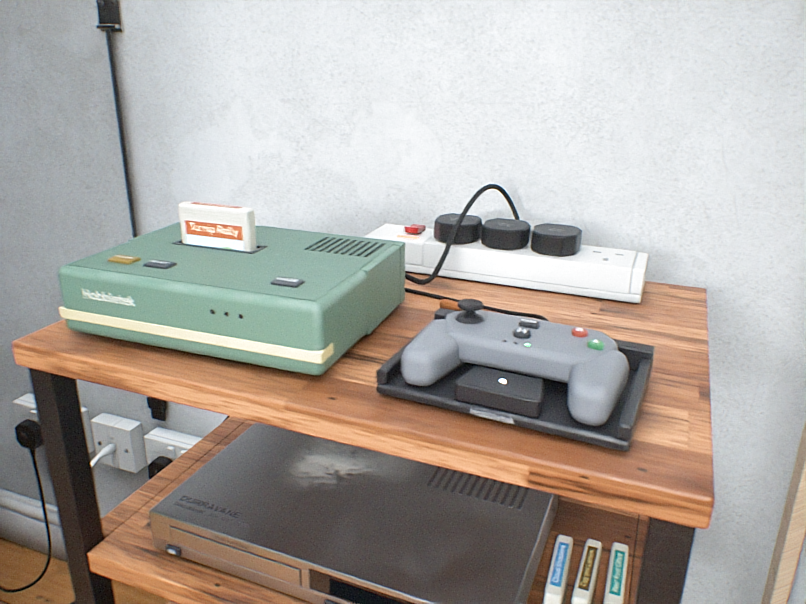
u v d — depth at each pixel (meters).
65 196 1.071
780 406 0.767
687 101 0.701
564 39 0.726
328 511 0.612
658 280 0.771
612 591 0.499
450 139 0.808
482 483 0.653
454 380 0.477
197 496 0.630
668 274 0.765
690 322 0.611
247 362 0.507
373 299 0.563
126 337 0.539
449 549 0.568
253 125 0.902
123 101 0.969
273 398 0.472
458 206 0.832
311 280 0.515
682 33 0.683
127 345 0.550
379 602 0.533
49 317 1.178
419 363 0.455
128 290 0.522
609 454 0.413
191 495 0.631
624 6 0.695
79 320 0.550
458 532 0.588
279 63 0.859
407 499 0.630
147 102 0.954
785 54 0.657
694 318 0.620
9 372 1.270
